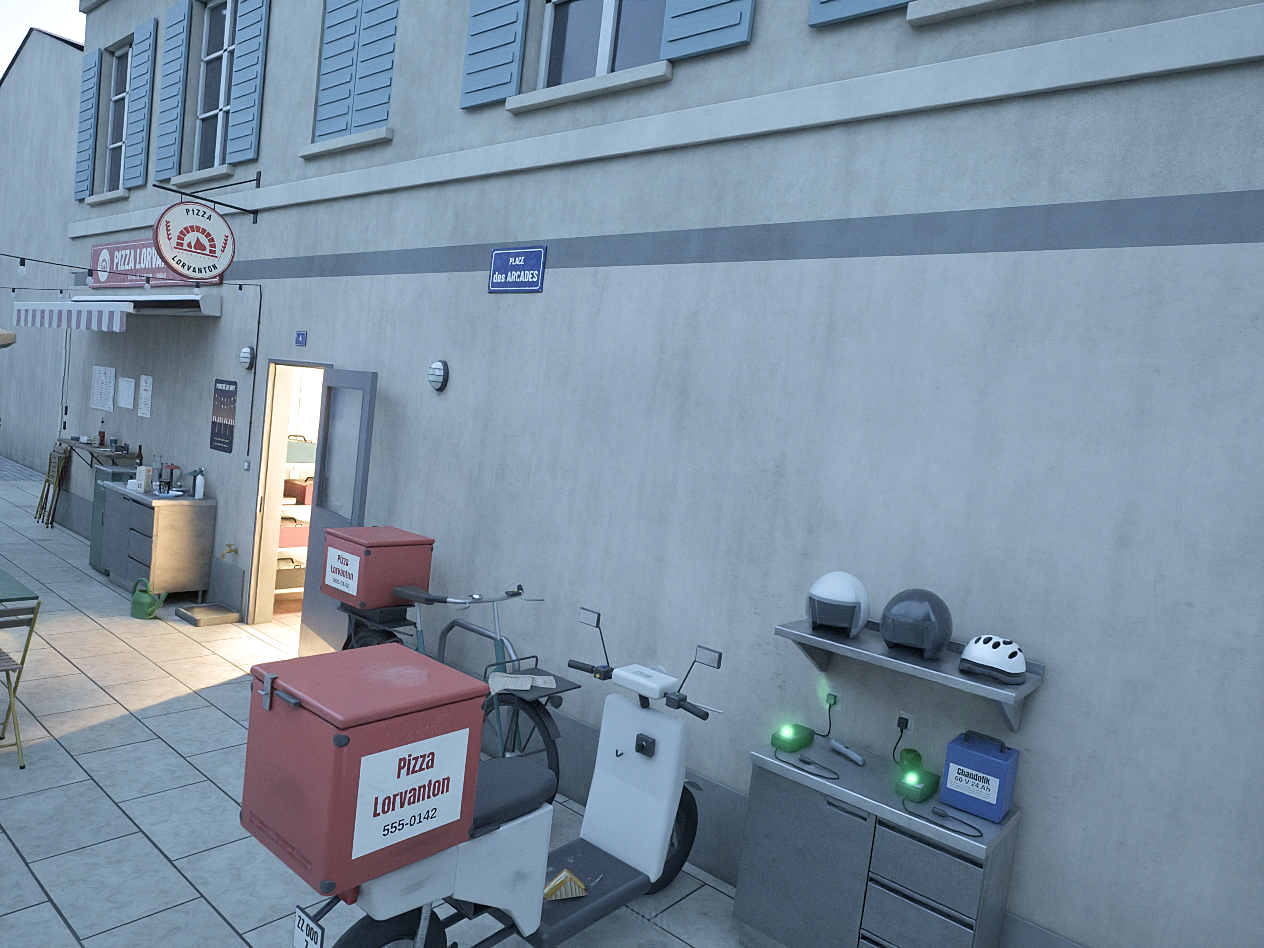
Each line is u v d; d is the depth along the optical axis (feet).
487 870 8.139
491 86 15.306
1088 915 8.957
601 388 13.635
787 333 11.435
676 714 12.541
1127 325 8.817
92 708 15.202
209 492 22.942
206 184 23.401
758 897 10.085
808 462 11.196
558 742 14.061
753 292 11.797
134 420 26.519
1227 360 8.255
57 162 42.656
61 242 42.027
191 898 10.106
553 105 14.472
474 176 15.699
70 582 23.383
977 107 9.851
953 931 8.595
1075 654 9.081
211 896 10.185
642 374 13.081
